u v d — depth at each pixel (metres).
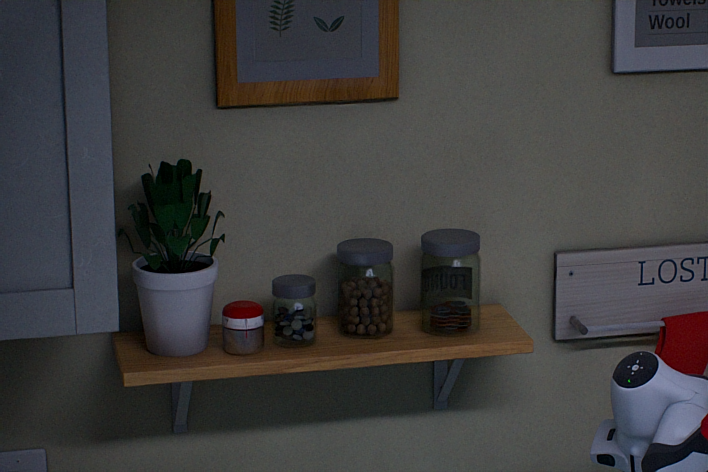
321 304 3.005
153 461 2.993
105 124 2.539
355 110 2.946
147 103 2.859
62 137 2.536
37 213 2.551
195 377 2.779
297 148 2.936
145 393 2.963
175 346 2.811
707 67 3.061
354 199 2.979
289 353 2.838
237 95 2.872
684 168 3.113
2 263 2.555
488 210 3.041
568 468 3.185
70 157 2.537
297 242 2.971
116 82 2.840
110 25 2.818
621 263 3.105
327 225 2.977
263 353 2.837
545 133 3.036
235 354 2.830
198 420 2.996
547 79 3.015
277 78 2.889
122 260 2.905
